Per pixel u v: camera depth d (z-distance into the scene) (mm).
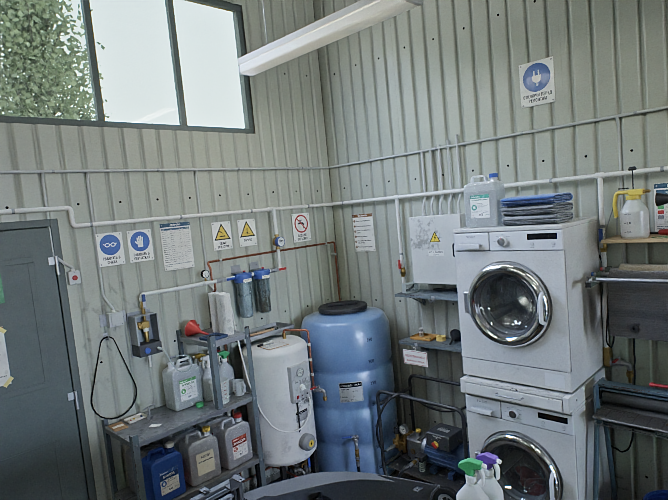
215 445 3084
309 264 4089
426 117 3528
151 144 3155
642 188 2674
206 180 3426
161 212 3199
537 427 2685
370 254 4045
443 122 3441
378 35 3721
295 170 3983
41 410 2719
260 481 3560
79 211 2856
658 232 2593
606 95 2735
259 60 2960
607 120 2747
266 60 2919
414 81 3571
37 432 2705
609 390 2619
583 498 2641
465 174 3387
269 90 3811
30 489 2680
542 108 2977
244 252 3640
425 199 3590
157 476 2770
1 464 2586
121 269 3024
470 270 2840
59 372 2782
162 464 2792
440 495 3170
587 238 2703
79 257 2855
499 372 2798
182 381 3071
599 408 2656
